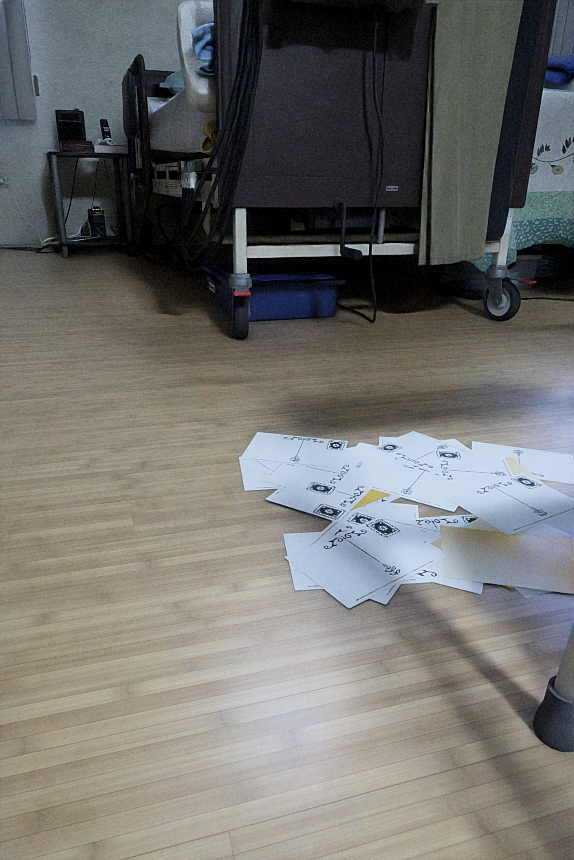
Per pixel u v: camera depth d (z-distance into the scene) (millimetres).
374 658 539
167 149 2123
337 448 953
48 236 3570
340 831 395
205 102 1488
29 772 431
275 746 454
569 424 1071
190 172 1725
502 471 889
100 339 1581
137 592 620
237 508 781
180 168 1854
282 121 1471
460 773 435
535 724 467
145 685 506
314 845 387
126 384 1241
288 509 780
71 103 3357
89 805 409
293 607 601
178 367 1358
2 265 2851
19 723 469
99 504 785
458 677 520
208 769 435
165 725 470
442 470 888
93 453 929
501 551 695
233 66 1390
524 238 2229
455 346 1569
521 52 1570
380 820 402
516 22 1531
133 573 649
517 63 1577
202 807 409
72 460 905
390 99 1528
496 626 580
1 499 793
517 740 462
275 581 640
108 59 3330
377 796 418
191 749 450
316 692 502
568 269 3023
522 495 820
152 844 386
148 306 1996
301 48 1425
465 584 638
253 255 1573
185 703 490
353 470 882
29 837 389
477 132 1598
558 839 392
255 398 1173
